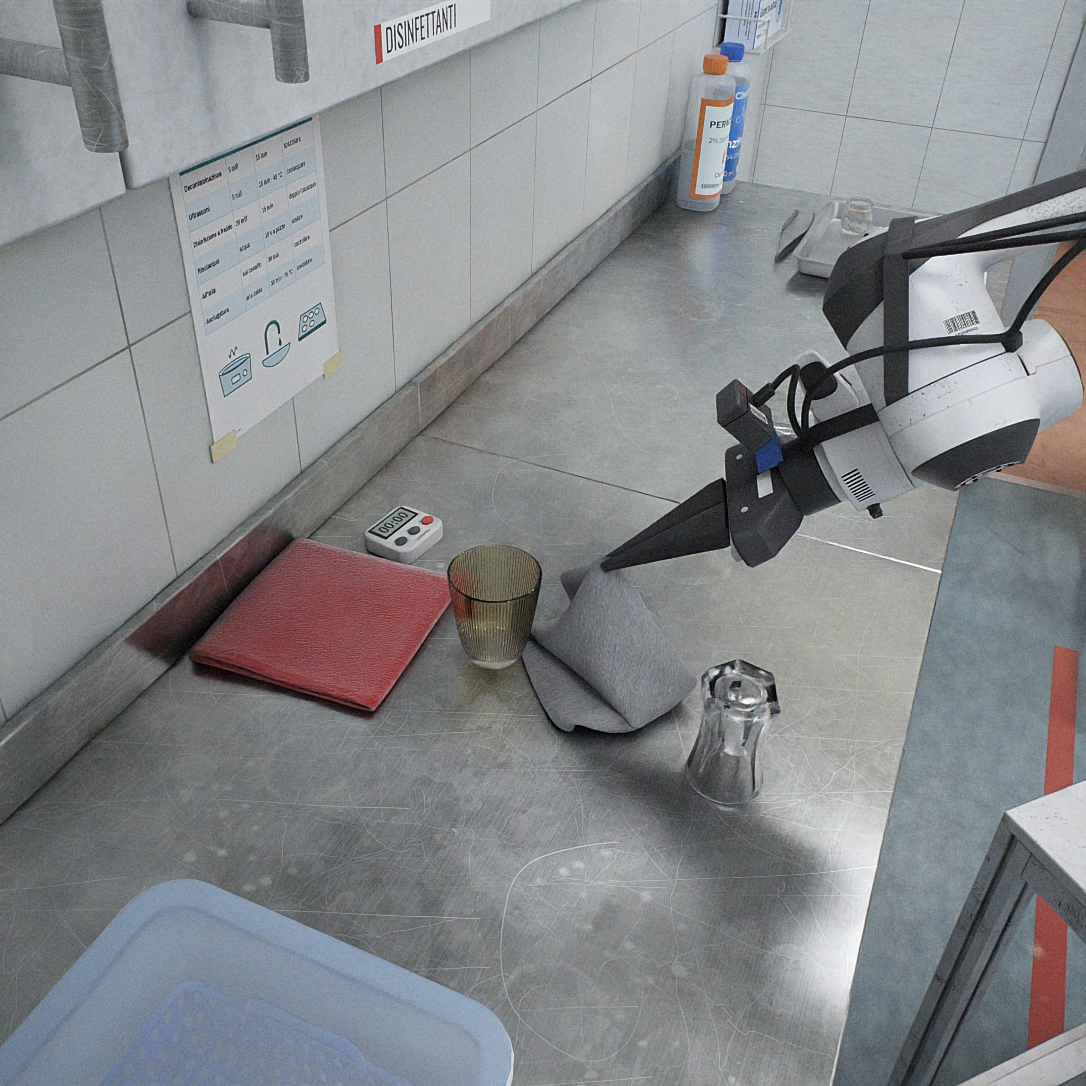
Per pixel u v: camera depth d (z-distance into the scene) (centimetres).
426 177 122.3
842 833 86.9
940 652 241.2
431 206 125.1
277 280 101.0
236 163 91.3
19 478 78.8
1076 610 255.1
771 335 161.4
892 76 253.0
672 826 86.8
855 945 78.8
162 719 94.1
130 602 94.0
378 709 96.0
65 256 77.3
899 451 74.0
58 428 81.0
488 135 133.9
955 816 203.8
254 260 97.0
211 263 91.7
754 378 150.0
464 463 129.5
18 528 80.0
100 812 85.9
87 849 83.0
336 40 46.4
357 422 122.5
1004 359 70.3
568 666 99.5
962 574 264.8
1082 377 352.7
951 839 199.4
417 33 52.1
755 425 82.5
